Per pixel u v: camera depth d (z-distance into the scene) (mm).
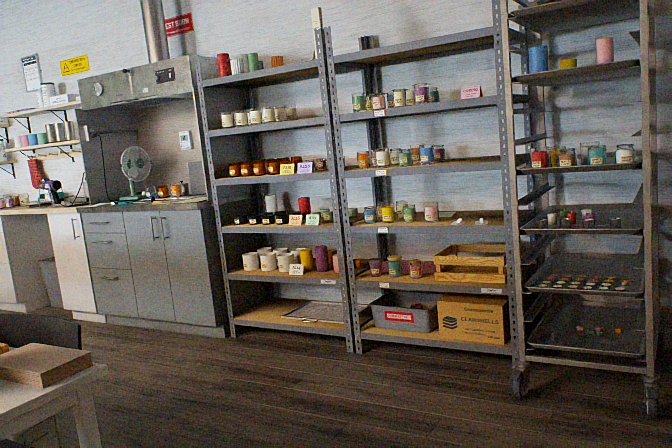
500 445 2178
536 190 2720
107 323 4325
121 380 3190
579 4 2178
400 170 2893
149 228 3798
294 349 3395
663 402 2370
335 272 3362
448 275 2933
